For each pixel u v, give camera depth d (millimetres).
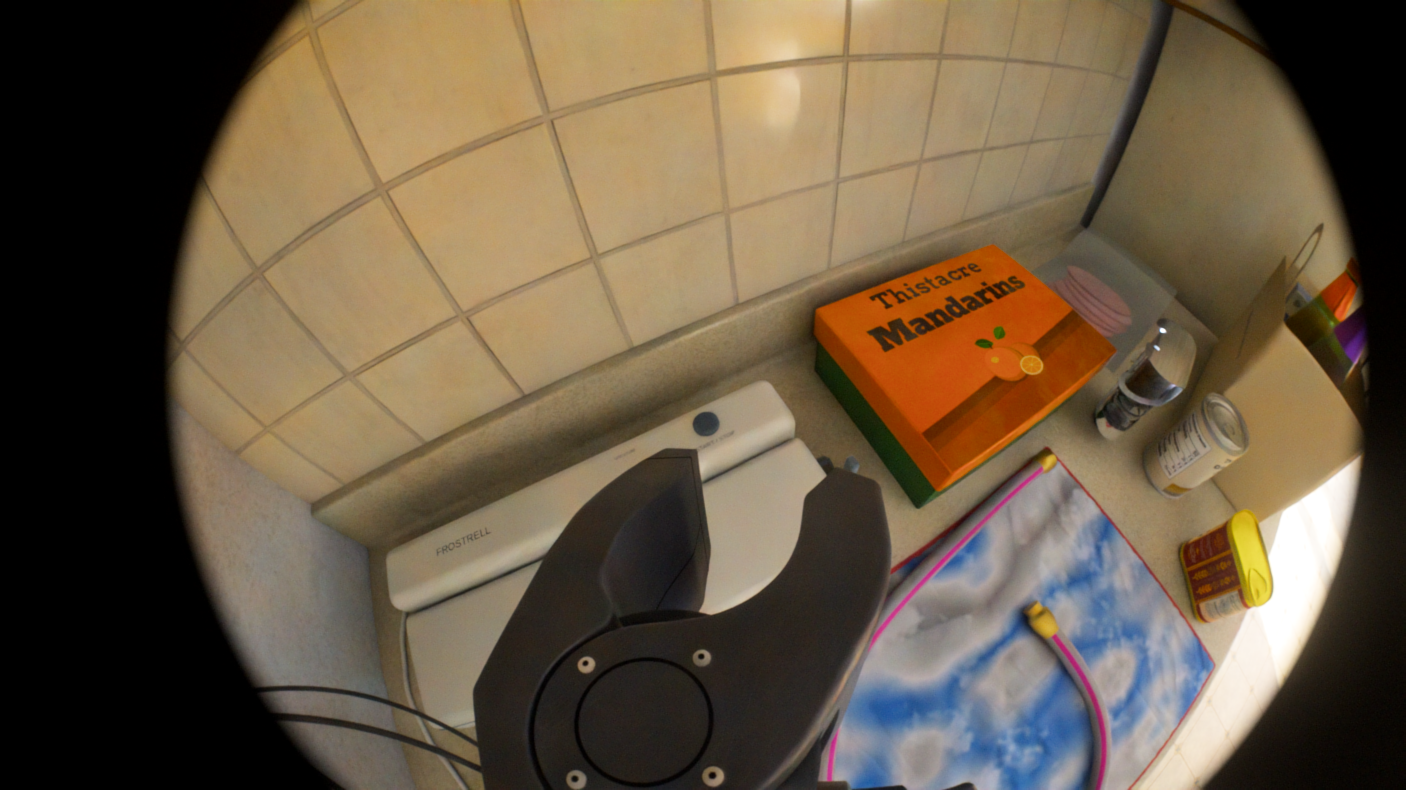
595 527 101
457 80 160
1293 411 228
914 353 359
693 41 212
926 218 458
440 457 318
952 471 289
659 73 218
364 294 205
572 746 51
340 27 97
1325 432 189
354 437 263
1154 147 496
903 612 309
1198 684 213
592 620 76
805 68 259
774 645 73
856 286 461
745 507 307
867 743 246
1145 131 497
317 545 256
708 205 310
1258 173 337
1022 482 355
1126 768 186
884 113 321
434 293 237
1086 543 328
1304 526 935
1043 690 253
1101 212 658
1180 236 524
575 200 252
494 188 216
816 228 386
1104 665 254
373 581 308
